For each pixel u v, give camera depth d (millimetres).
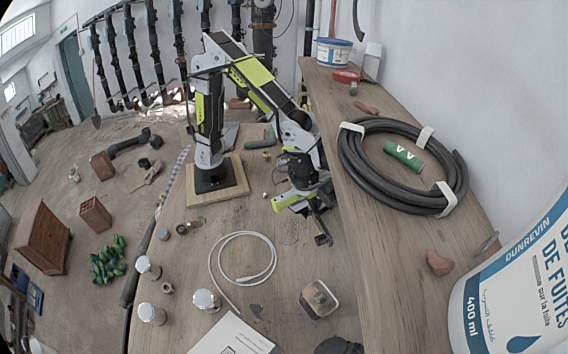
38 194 1396
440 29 184
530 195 94
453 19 152
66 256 1002
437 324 88
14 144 976
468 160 185
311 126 417
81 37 1580
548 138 68
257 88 351
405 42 280
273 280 464
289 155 430
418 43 245
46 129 2615
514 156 115
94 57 1802
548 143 69
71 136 2499
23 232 516
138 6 1646
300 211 492
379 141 232
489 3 82
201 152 566
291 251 524
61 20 1054
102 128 2598
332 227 581
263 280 458
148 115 2799
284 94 397
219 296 422
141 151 2107
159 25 1976
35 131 2480
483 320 56
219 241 528
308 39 1024
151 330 324
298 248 531
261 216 600
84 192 1570
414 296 106
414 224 149
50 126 2634
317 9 990
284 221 591
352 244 145
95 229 1221
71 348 434
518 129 105
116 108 2633
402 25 273
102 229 1275
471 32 132
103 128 2595
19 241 446
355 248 139
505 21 74
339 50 431
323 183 382
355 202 165
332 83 373
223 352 320
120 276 1058
